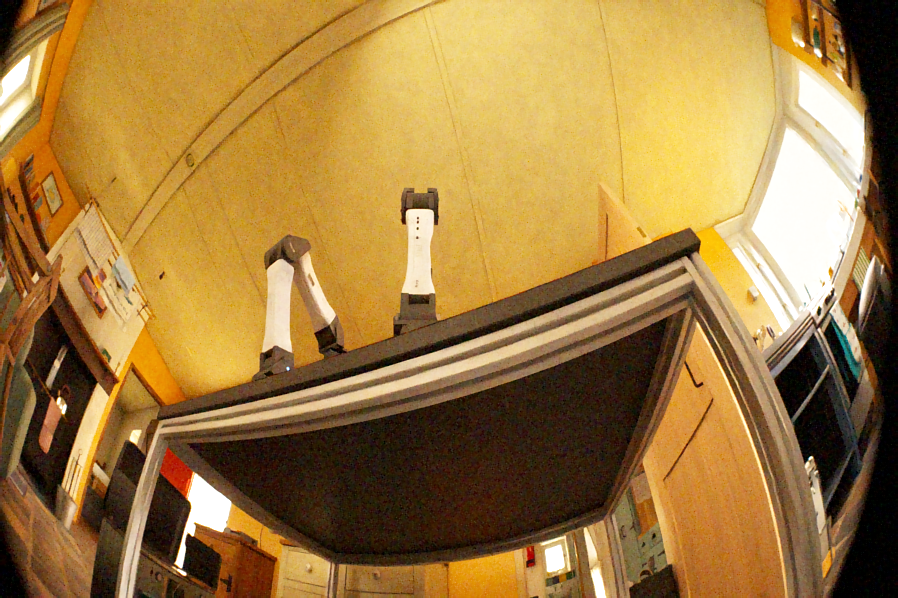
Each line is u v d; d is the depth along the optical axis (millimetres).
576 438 537
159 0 1007
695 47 1300
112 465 3065
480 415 468
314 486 651
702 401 742
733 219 1812
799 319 602
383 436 501
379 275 2316
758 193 1610
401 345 398
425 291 565
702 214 1881
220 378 2989
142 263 2356
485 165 1929
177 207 2084
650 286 314
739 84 1280
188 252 2283
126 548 305
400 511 724
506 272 2257
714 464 649
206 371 2969
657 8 1263
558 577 4824
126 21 942
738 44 1113
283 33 1502
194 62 1430
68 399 1193
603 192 1418
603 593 2733
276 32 1486
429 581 1087
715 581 496
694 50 1314
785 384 773
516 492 672
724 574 451
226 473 682
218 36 1380
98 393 1633
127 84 1268
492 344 359
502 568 1259
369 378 396
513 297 375
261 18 1399
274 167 1964
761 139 1407
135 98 1379
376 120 1830
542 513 803
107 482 2389
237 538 1377
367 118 1824
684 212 1904
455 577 1307
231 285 2419
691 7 1158
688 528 786
